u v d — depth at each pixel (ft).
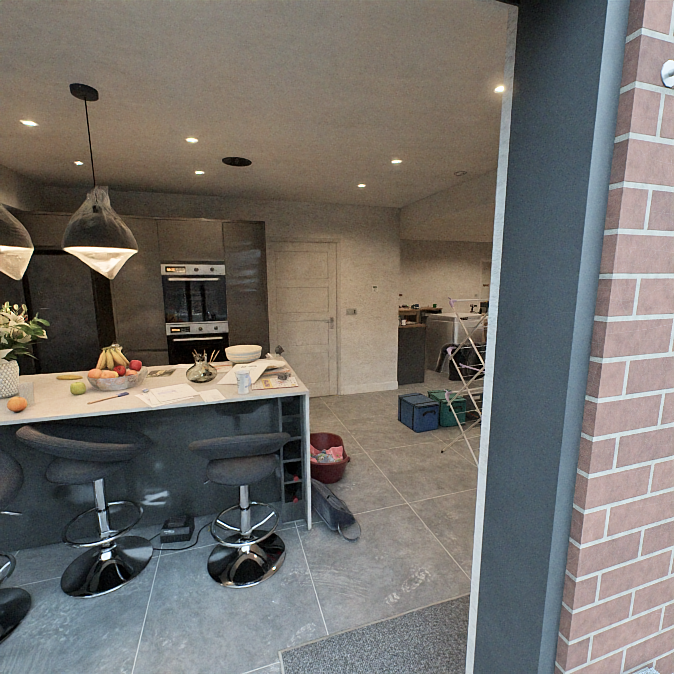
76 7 4.141
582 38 1.965
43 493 6.925
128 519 7.481
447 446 10.501
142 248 11.248
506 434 2.673
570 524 2.370
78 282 10.487
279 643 5.155
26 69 5.349
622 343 2.140
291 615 5.585
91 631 5.344
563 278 2.154
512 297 2.545
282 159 9.388
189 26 4.459
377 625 5.389
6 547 6.877
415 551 6.888
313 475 9.141
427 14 4.275
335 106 6.532
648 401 2.295
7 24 4.410
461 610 5.629
